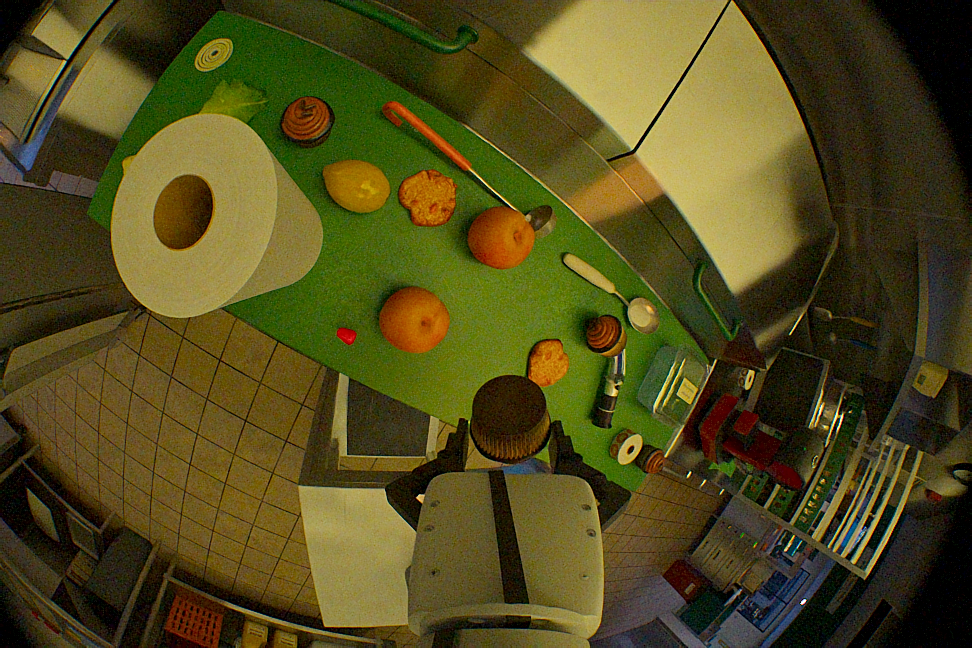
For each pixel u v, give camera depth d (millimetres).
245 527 1291
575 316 493
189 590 1011
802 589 3554
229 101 284
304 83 312
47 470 771
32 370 321
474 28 215
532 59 228
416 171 383
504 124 357
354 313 398
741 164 289
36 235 326
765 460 516
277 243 173
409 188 377
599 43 220
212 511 1222
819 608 1030
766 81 232
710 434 636
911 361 175
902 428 277
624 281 510
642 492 2134
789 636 1127
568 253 457
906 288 206
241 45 264
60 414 825
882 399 466
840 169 278
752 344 443
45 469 762
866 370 565
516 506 156
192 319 1066
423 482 201
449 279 424
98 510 957
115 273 700
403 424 1158
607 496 175
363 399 1096
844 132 210
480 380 467
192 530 1196
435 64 294
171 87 245
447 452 219
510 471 556
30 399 705
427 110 367
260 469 1269
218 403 1161
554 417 521
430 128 342
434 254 412
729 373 696
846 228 361
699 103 252
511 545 124
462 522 147
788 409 603
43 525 527
